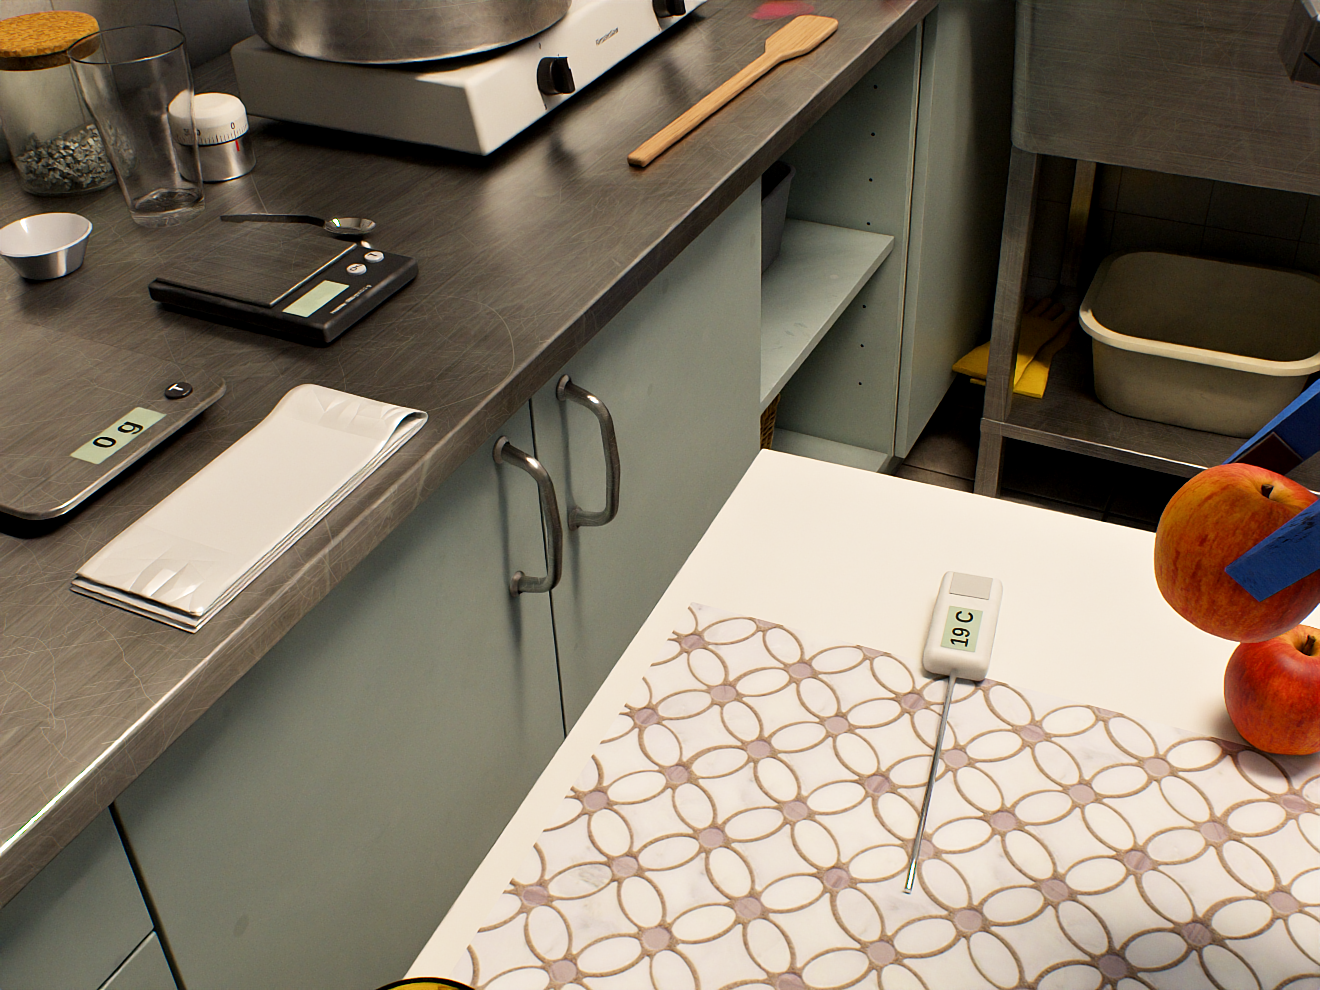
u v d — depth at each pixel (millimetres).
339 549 848
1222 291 2327
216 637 778
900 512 997
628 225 1163
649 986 697
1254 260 2462
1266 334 2327
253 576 817
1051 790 787
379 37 1216
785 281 1890
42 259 1100
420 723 1065
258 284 1057
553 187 1227
